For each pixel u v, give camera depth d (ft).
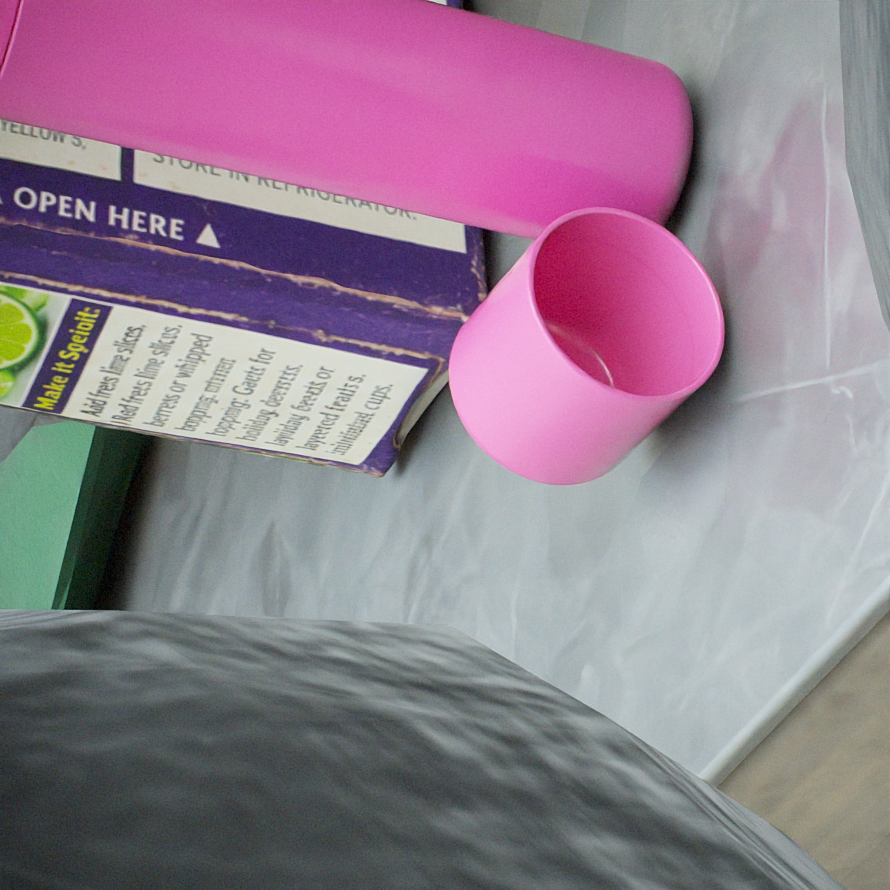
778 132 0.637
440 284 0.767
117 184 0.732
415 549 0.807
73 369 0.760
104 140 0.627
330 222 0.760
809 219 0.615
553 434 0.632
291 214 0.755
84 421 0.785
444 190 0.650
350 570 0.857
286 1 0.623
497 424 0.639
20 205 0.715
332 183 0.645
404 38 0.635
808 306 0.608
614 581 0.675
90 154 0.733
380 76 0.630
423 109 0.635
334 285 0.750
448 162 0.643
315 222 0.757
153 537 1.082
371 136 0.634
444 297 0.765
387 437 0.805
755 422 0.621
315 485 0.904
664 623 0.645
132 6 0.604
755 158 0.645
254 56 0.617
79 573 1.088
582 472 0.649
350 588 0.854
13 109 0.610
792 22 0.640
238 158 0.633
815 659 0.577
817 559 0.583
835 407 0.588
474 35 0.647
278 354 0.765
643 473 0.671
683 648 0.634
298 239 0.751
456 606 0.769
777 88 0.641
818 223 0.610
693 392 0.628
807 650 0.580
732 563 0.619
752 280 0.635
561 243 0.646
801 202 0.620
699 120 0.678
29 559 1.203
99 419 0.783
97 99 0.609
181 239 0.733
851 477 0.576
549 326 0.675
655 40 0.712
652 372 0.665
